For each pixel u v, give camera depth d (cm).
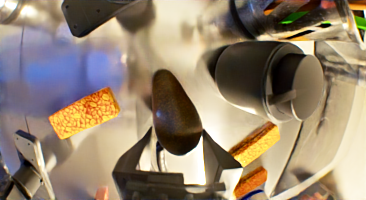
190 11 19.2
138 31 18.7
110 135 21.6
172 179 10.5
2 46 12.7
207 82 22.4
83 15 15.5
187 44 20.4
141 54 19.6
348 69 31.9
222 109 24.0
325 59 26.7
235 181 12.1
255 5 14.9
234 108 24.4
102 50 18.4
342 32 6.8
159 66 20.5
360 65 34.7
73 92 18.8
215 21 20.2
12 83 15.3
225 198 13.0
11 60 14.3
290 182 36.7
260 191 33.0
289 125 28.9
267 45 12.5
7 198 7.4
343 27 6.2
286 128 28.9
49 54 16.5
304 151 33.4
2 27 11.5
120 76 19.8
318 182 82.4
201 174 26.9
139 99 21.1
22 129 17.7
